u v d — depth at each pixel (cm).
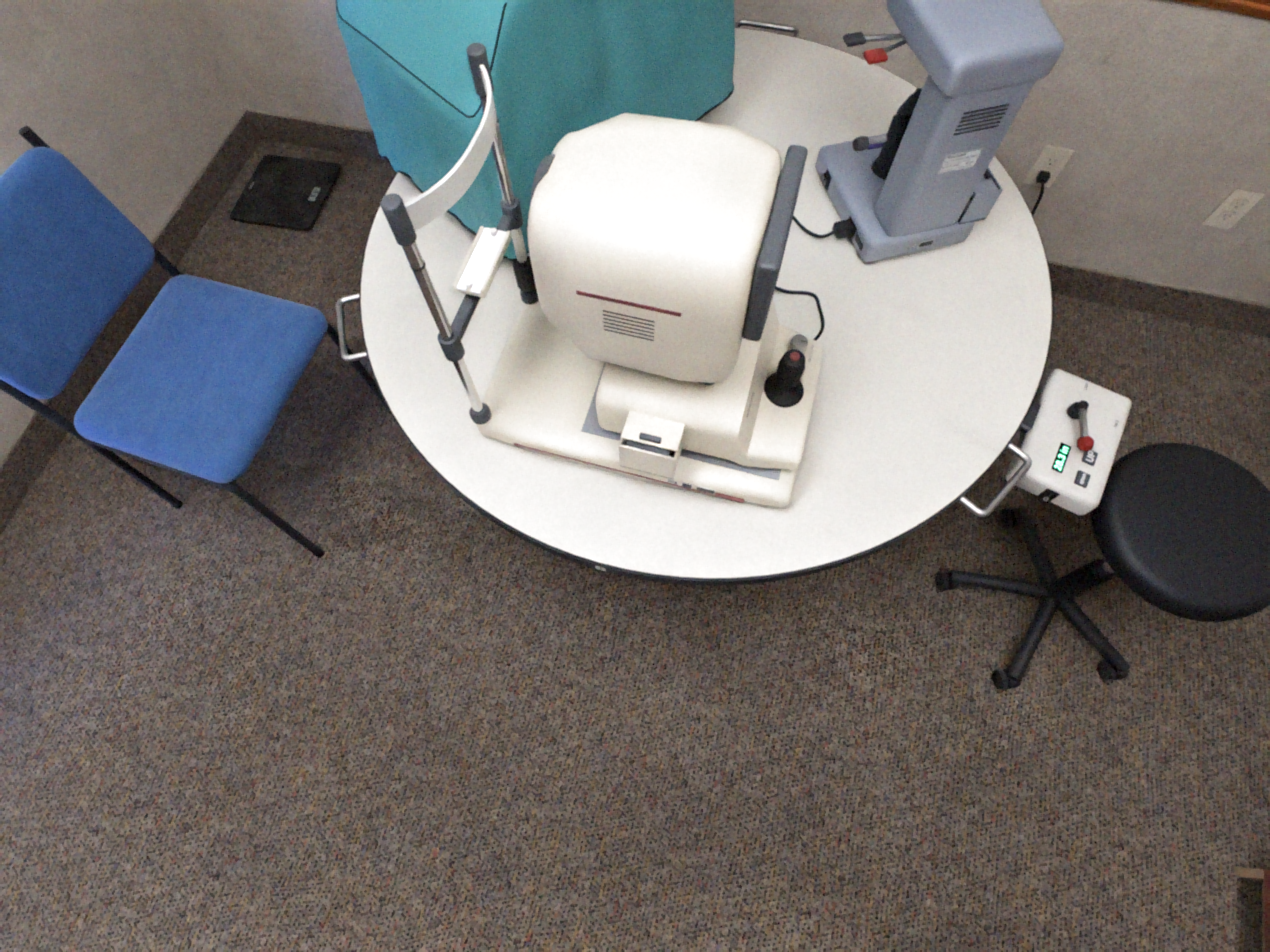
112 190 192.5
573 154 72.2
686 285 68.1
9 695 167.3
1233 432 182.2
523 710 161.7
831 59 140.1
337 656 168.3
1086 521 174.2
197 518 184.3
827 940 141.0
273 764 158.9
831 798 151.6
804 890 144.8
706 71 116.7
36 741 162.7
